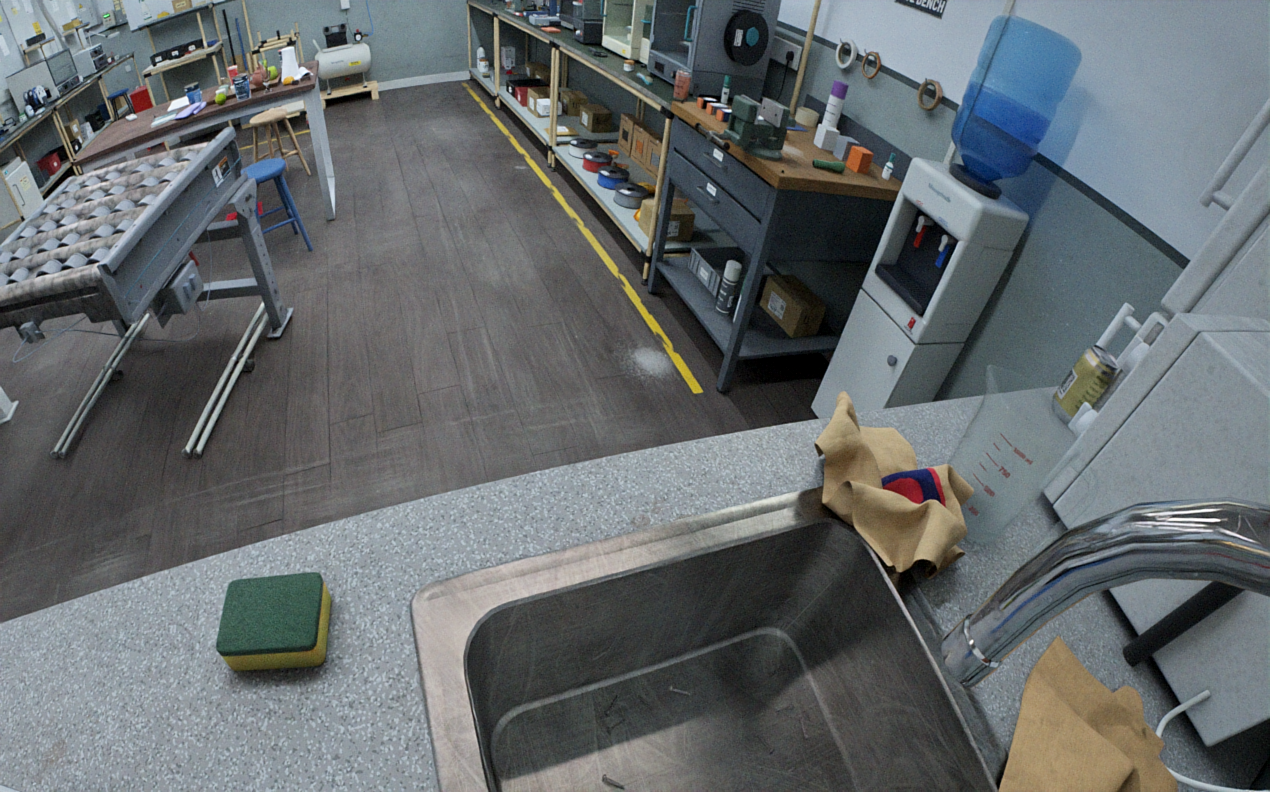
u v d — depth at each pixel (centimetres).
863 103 156.5
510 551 48.9
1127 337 92.0
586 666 57.5
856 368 168.4
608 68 215.8
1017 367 128.6
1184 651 36.1
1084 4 75.2
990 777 36.5
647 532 49.5
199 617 45.6
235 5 373.2
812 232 155.7
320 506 173.4
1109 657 41.7
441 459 183.1
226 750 39.5
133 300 137.7
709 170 169.6
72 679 42.2
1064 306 107.8
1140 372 37.0
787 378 210.0
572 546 48.8
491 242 267.4
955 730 40.0
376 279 249.3
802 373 212.6
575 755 56.8
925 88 128.6
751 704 59.2
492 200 298.7
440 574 47.7
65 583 159.3
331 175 326.1
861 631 51.5
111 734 39.7
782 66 189.0
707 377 207.7
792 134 164.5
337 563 48.5
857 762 53.6
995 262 118.9
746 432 57.3
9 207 336.9
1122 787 30.6
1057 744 34.6
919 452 56.9
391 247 267.6
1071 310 106.0
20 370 235.2
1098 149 85.3
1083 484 46.3
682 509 51.4
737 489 52.9
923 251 134.9
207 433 189.7
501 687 54.9
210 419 192.5
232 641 40.8
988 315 134.5
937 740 42.2
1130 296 88.5
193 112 221.4
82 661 43.2
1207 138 61.3
